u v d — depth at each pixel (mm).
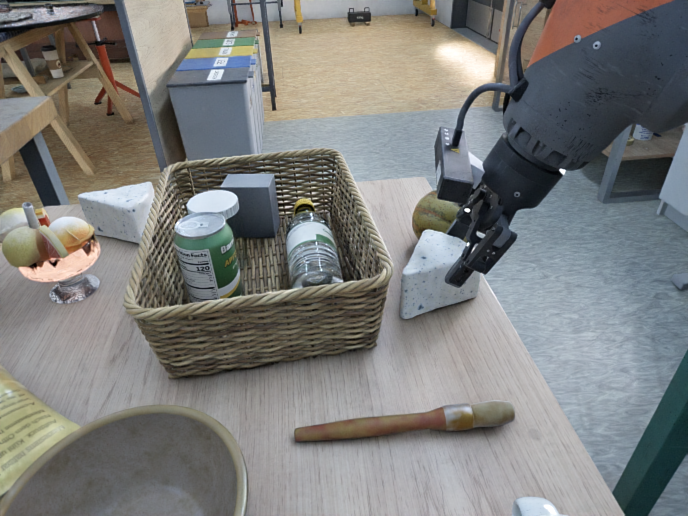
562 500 396
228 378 515
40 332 583
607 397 1381
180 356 488
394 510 394
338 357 535
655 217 2188
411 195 846
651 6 356
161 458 408
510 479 413
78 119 3595
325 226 645
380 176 2629
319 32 6202
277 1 6440
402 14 7197
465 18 6077
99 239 756
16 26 2378
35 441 420
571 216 2218
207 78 2196
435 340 552
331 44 5559
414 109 3548
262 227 719
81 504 381
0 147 845
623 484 753
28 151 1023
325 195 782
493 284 1823
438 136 549
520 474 416
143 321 453
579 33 392
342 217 706
